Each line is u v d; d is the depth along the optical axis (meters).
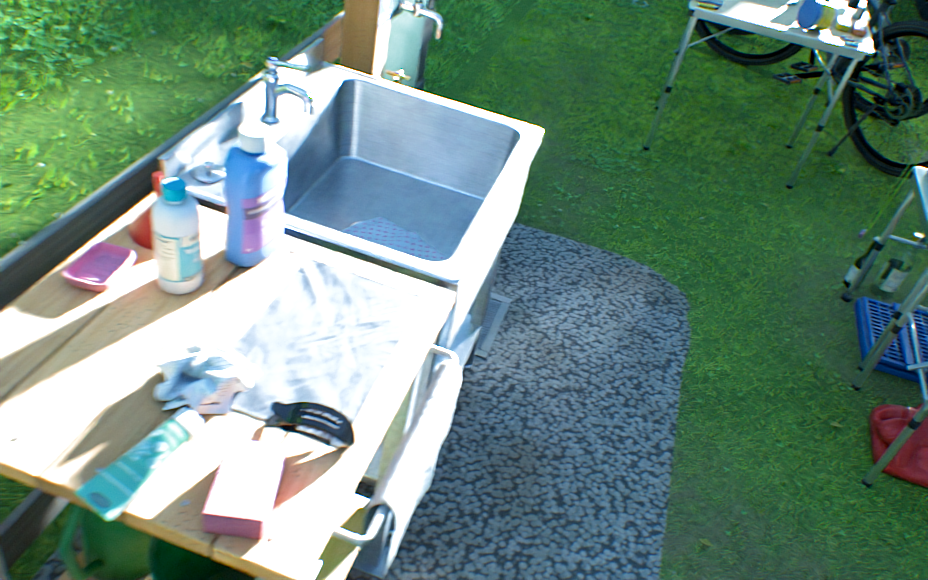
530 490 2.218
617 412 2.500
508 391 2.492
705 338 2.852
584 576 2.044
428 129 2.085
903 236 3.626
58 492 1.059
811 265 3.326
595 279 3.014
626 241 3.249
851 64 3.423
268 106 1.808
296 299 1.390
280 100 1.918
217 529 1.023
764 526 2.261
